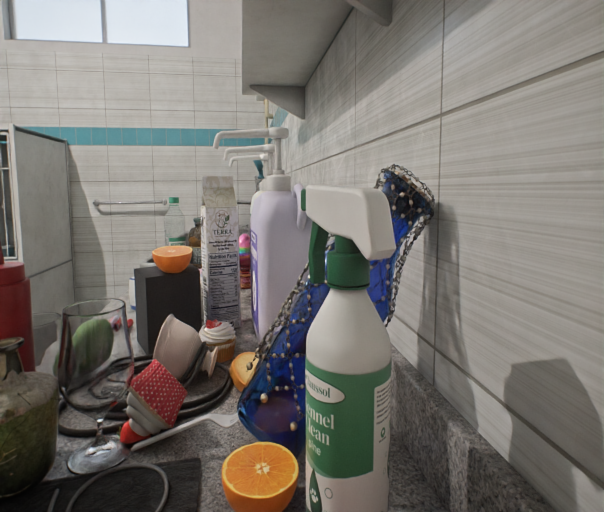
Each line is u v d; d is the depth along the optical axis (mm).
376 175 578
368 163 613
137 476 390
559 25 243
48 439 371
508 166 292
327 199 297
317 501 293
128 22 2662
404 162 478
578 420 235
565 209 242
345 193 279
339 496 282
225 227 787
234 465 355
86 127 2595
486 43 315
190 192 2738
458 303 364
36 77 2521
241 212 2806
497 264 307
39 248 2203
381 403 281
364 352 272
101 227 2670
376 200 267
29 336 423
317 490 292
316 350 284
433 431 370
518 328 285
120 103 2613
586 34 224
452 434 336
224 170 2760
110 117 2612
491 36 309
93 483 381
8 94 2506
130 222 2696
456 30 358
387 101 529
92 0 2615
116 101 2608
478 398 336
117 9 2644
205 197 788
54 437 381
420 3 427
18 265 412
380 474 287
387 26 523
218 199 795
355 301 285
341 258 283
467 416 353
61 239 2473
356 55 664
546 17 253
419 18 430
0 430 335
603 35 214
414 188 382
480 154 326
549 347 257
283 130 721
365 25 613
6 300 397
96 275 2695
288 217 667
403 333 492
